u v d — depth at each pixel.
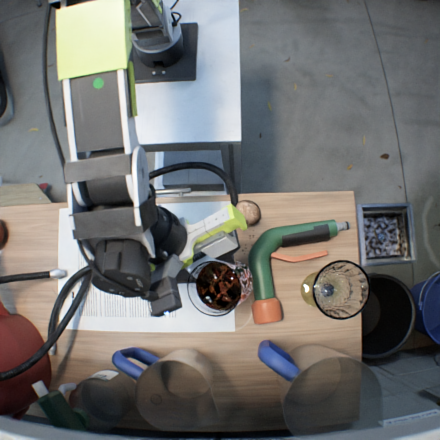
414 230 1.508
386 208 1.567
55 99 1.656
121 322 0.700
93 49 0.325
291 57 1.652
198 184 1.310
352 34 1.670
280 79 1.633
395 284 1.251
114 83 0.339
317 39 1.667
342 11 1.695
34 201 1.431
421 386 0.872
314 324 0.691
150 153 1.593
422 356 1.239
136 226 0.362
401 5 1.704
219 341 0.691
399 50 1.652
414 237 1.504
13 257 0.727
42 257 0.725
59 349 0.694
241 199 0.732
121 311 0.703
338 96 1.614
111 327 0.699
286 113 1.606
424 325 1.195
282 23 1.686
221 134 0.718
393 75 1.628
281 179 1.559
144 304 0.705
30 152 1.616
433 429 0.151
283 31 1.678
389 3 1.706
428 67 1.635
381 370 1.129
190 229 0.493
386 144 1.573
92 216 0.359
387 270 1.487
